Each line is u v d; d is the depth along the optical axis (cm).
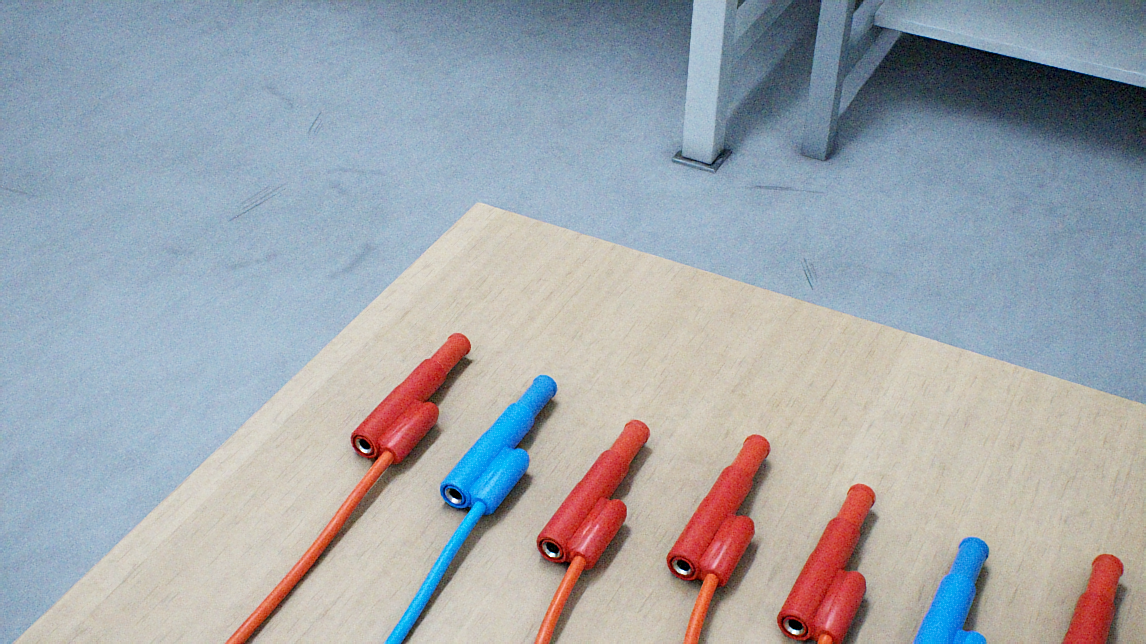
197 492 46.9
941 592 43.0
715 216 217.3
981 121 241.1
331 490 47.1
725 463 48.5
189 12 266.0
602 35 262.3
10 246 207.4
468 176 224.5
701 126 224.3
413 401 49.3
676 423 50.0
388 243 210.0
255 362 188.4
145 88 243.7
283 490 47.1
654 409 50.6
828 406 50.9
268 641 42.2
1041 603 44.0
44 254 206.0
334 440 49.0
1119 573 44.0
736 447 49.2
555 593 43.1
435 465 48.2
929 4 233.5
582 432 49.6
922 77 252.5
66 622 42.6
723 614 43.4
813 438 49.6
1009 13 231.6
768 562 45.1
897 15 230.2
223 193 219.3
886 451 49.2
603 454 47.3
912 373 52.4
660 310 55.0
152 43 256.3
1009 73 254.4
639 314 54.8
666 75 251.1
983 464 48.8
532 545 45.4
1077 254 211.5
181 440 176.6
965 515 46.9
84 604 43.2
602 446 49.0
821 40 219.3
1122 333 197.1
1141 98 248.4
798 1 275.0
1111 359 192.7
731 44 219.0
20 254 205.9
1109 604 42.8
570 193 221.3
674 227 214.7
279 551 45.0
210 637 42.3
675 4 272.8
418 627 42.8
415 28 262.9
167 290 200.0
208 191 219.6
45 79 245.4
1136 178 228.2
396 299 55.2
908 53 259.4
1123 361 192.4
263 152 228.7
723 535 44.7
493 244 58.2
